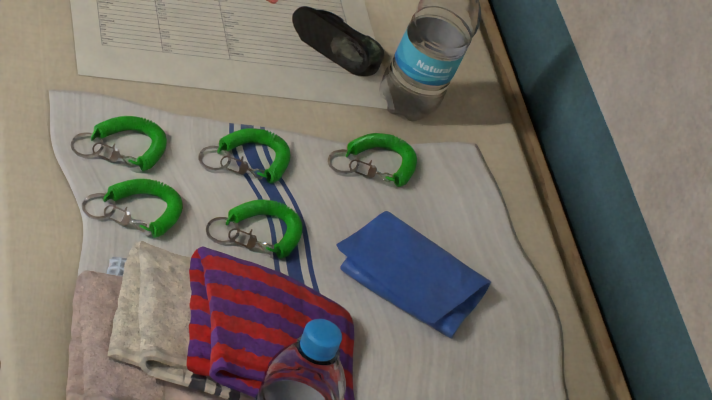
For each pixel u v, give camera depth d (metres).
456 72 1.758
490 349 1.495
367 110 1.684
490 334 1.508
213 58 1.686
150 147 1.560
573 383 1.491
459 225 1.597
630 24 1.598
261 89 1.669
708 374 1.419
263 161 1.598
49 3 1.689
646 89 1.559
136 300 1.393
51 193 1.508
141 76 1.643
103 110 1.596
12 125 1.557
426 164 1.646
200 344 1.351
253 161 1.595
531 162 1.705
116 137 1.575
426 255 1.527
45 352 1.383
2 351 1.396
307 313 1.423
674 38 1.521
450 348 1.485
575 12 1.705
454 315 1.495
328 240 1.544
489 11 1.866
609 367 1.532
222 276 1.394
